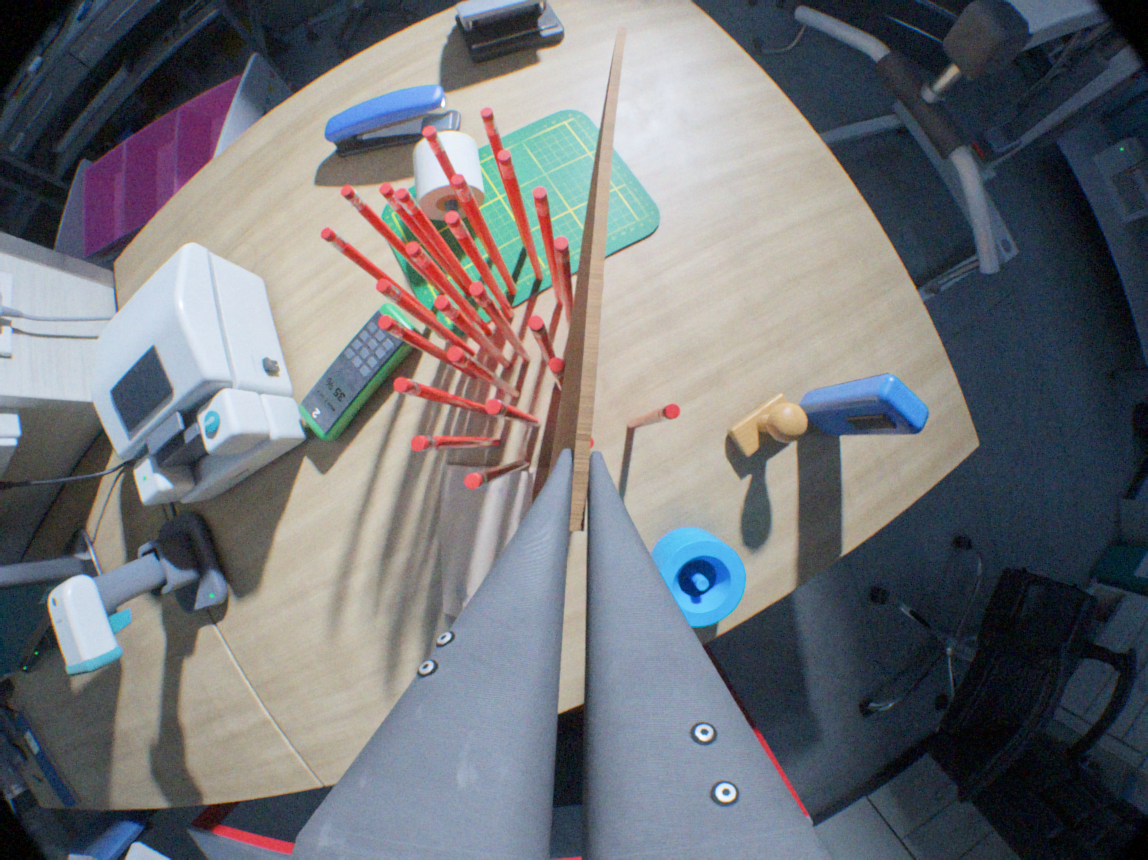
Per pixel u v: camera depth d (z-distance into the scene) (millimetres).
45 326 263
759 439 376
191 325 259
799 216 390
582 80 390
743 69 389
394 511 396
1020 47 183
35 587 222
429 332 394
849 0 922
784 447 393
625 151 391
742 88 389
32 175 550
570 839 1148
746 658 1137
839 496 393
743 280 392
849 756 1139
